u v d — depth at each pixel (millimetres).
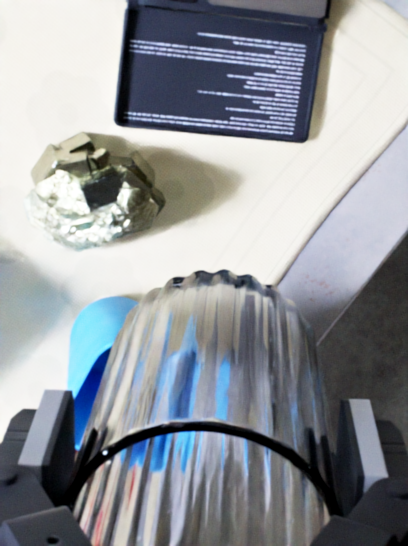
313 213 600
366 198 604
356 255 614
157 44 549
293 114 577
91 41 543
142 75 552
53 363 594
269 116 574
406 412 1530
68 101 550
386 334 1482
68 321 588
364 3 568
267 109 573
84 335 538
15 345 586
